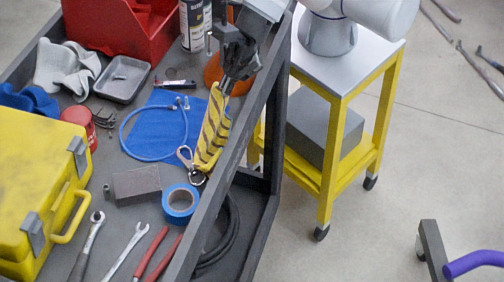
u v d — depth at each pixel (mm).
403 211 2337
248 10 1301
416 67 2889
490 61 2899
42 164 1234
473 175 2459
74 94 1541
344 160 2194
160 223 1291
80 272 1182
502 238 2263
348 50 1926
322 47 1901
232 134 1372
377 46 1958
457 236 2266
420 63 2908
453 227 2292
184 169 1389
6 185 1197
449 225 2298
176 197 1329
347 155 2210
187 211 1278
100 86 1547
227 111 1512
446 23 3117
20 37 2991
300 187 2406
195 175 1375
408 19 1748
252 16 1296
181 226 1287
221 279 1910
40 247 1184
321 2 1430
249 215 2072
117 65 1609
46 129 1297
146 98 1539
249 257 1886
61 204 1249
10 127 1299
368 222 2301
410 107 2711
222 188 1323
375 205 2354
